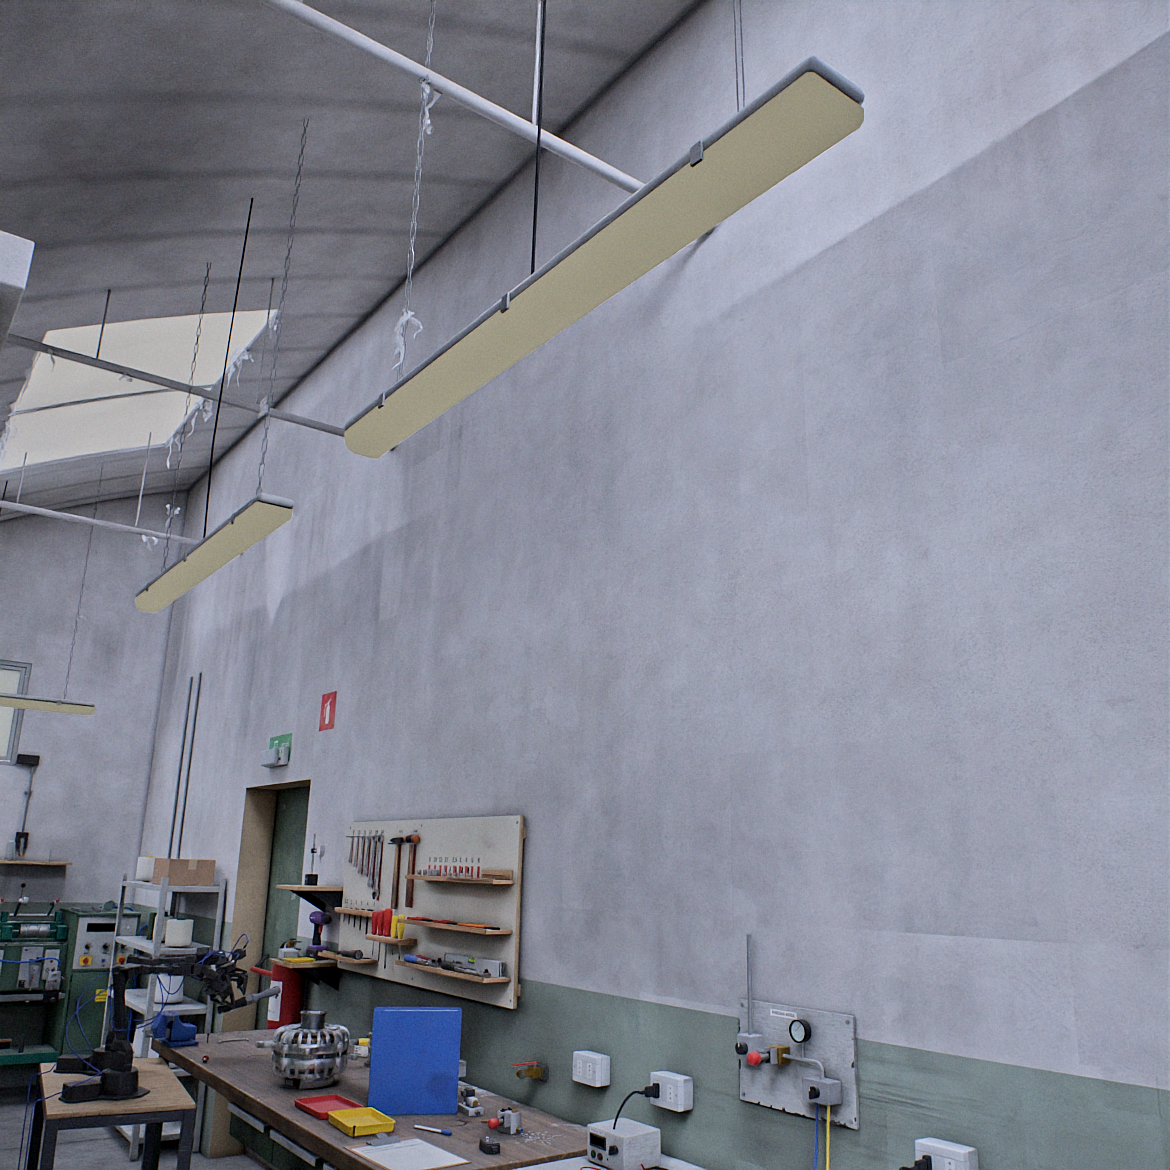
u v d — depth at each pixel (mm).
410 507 4894
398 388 2312
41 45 2726
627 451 3513
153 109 3250
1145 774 1920
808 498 2777
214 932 6099
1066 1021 1951
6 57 2712
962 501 2372
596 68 3931
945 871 2229
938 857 2250
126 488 8099
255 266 4778
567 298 1827
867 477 2620
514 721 3783
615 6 3560
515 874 3539
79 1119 3251
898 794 2367
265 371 6328
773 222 3107
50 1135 3198
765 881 2648
